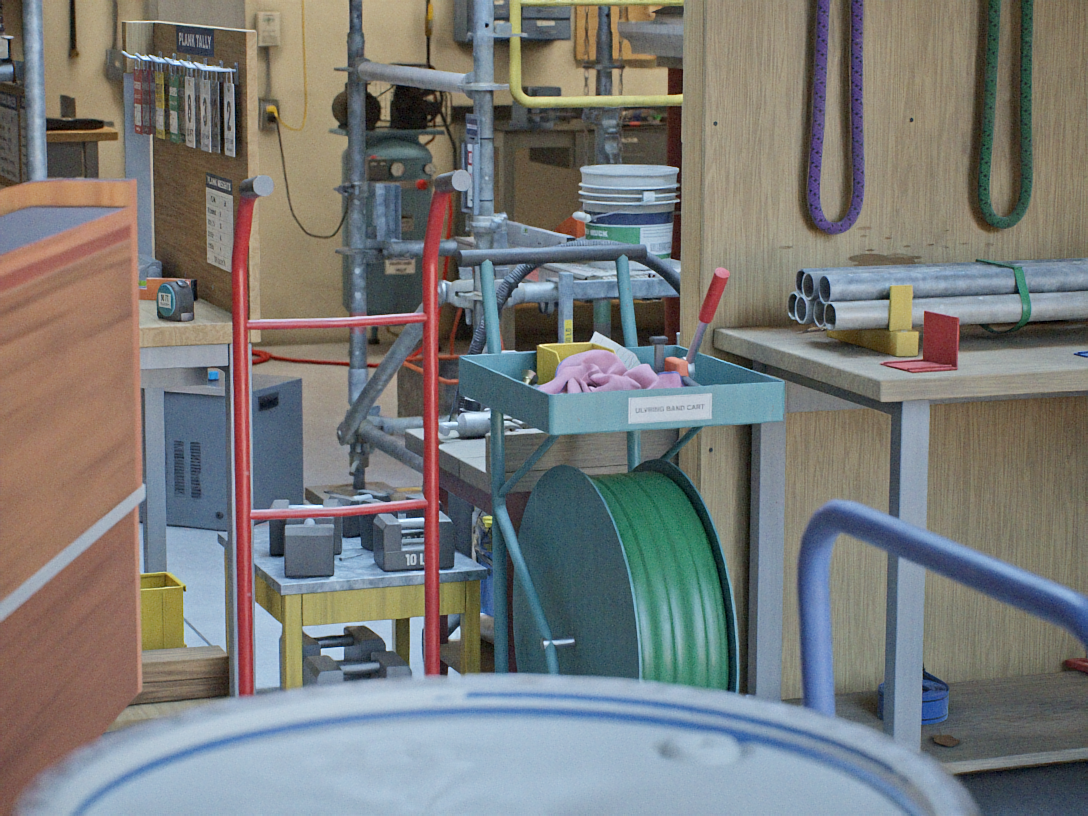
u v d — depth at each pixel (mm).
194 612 6458
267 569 4871
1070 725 4807
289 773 1864
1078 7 5009
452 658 5249
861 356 4506
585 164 8661
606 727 1979
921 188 4954
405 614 4850
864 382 4308
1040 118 5017
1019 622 5169
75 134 9925
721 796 1817
